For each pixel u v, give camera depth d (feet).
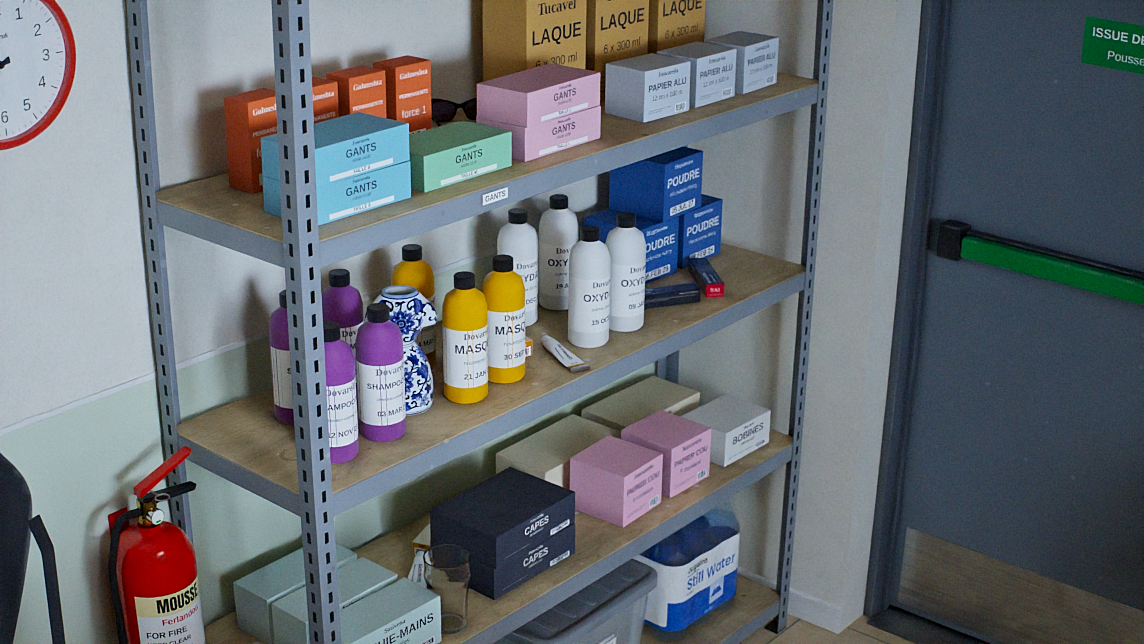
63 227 8.078
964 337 11.772
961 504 12.214
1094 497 11.420
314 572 8.298
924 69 11.084
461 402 9.254
